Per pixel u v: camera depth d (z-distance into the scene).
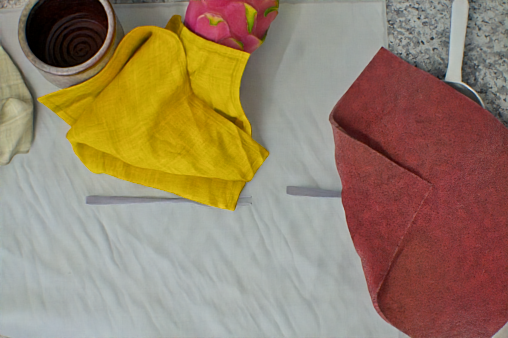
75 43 0.727
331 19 0.746
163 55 0.692
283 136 0.730
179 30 0.680
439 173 0.703
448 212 0.708
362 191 0.705
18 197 0.722
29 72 0.738
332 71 0.738
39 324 0.706
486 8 0.748
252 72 0.738
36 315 0.704
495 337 1.568
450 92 0.702
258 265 0.712
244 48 0.685
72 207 0.720
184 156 0.692
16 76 0.730
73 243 0.715
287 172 0.724
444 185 0.705
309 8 0.747
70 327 0.706
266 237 0.716
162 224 0.717
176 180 0.709
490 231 0.713
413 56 0.741
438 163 0.701
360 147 0.698
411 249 0.710
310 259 0.713
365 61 0.740
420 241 0.711
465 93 0.719
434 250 0.711
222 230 0.717
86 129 0.703
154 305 0.706
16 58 0.740
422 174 0.707
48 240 0.716
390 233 0.707
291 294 0.708
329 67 0.739
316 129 0.731
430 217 0.710
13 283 0.710
